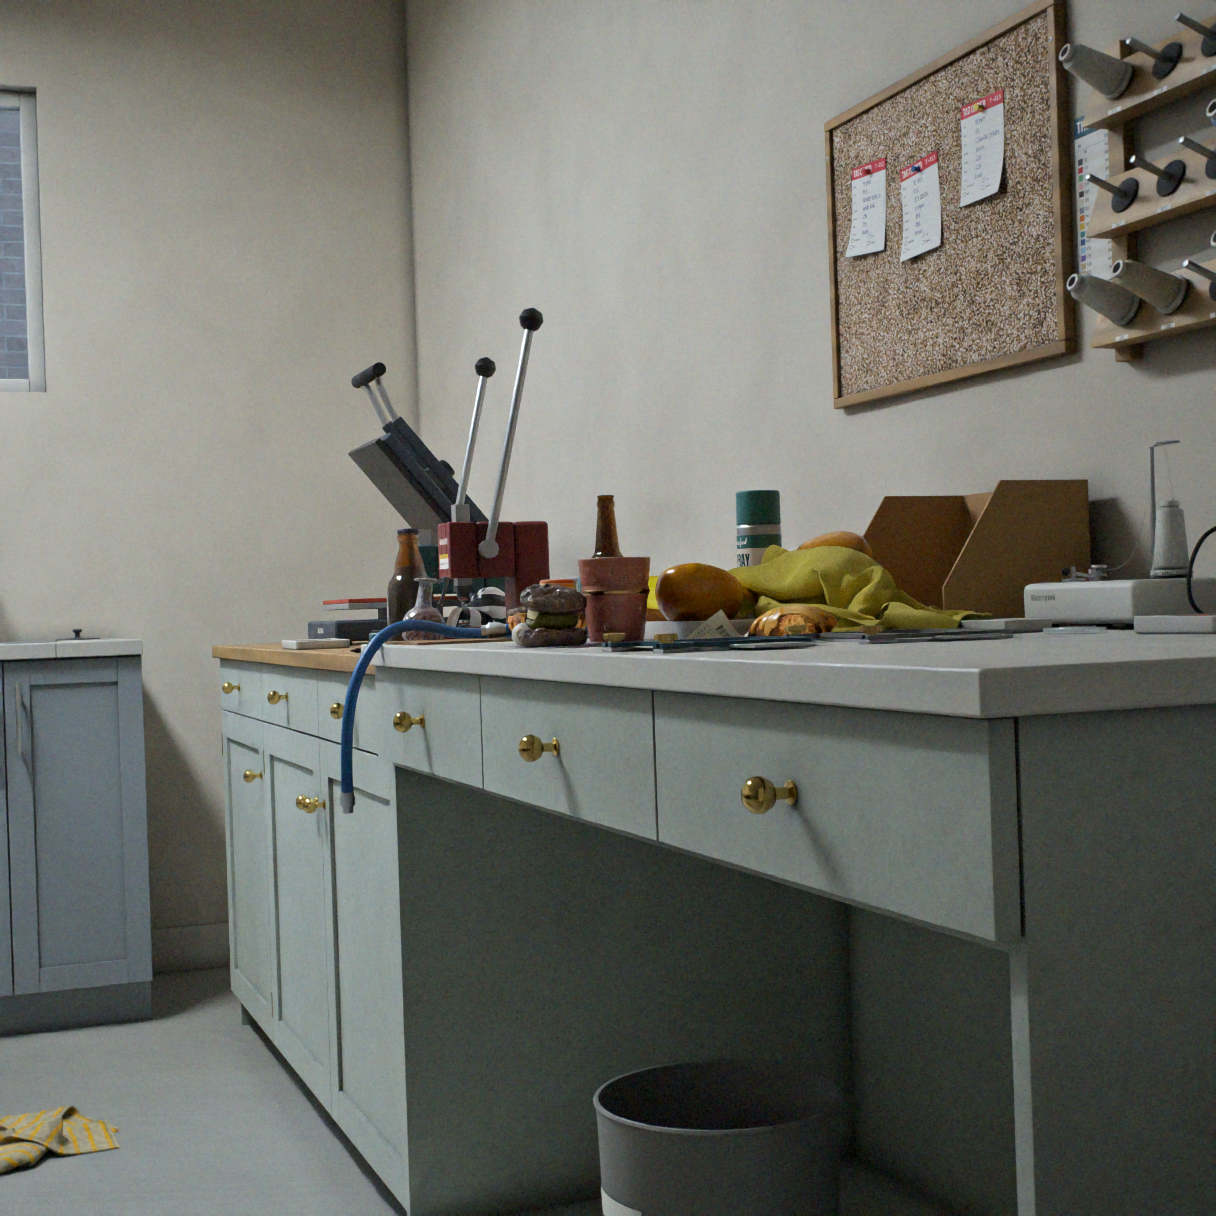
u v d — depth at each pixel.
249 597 4.661
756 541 2.152
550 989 2.411
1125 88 1.871
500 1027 2.384
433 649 2.000
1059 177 2.036
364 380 3.551
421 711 2.117
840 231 2.541
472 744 1.916
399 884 2.334
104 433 4.527
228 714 3.863
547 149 3.763
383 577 4.797
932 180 2.302
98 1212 2.732
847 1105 2.582
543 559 2.788
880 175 2.427
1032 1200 0.974
